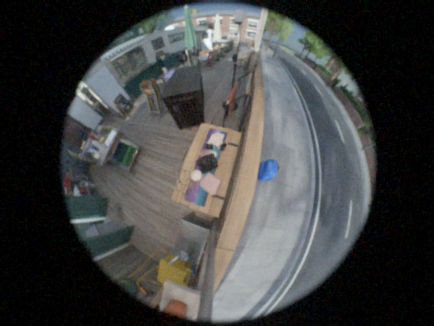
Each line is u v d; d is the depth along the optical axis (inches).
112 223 43.08
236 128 76.58
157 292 16.69
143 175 64.29
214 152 44.45
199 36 128.20
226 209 38.90
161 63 97.25
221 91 93.75
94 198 38.73
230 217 20.34
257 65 48.72
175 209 57.41
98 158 33.03
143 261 35.01
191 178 40.78
